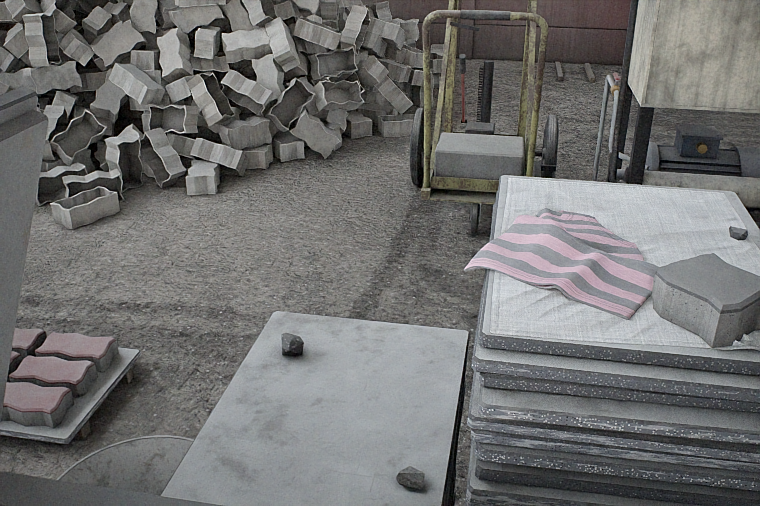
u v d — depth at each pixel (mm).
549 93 5651
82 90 4231
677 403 886
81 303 2749
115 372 2252
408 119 4742
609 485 935
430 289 2853
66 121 3914
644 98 2566
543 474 951
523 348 920
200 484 1174
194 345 2497
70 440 1989
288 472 1200
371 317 2665
